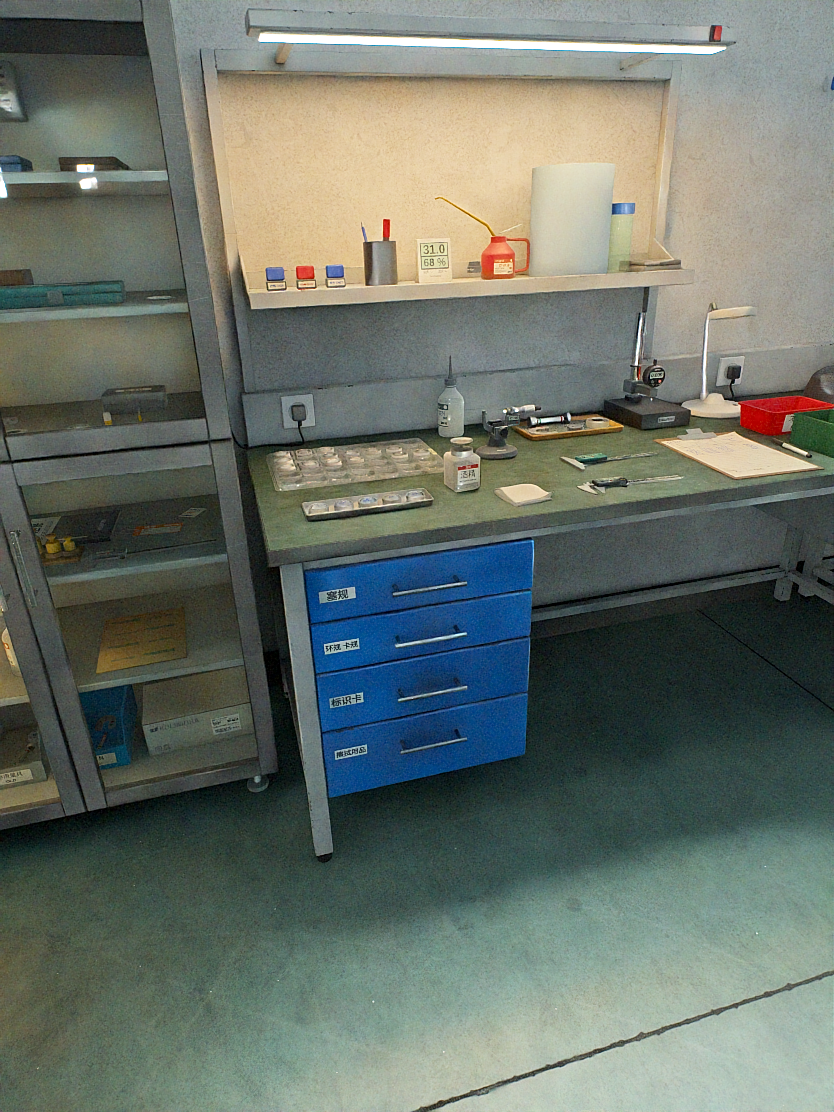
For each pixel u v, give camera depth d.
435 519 1.369
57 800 1.634
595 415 2.020
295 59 1.575
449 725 1.559
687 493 1.456
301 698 1.427
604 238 1.754
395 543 1.317
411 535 1.319
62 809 1.638
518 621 1.497
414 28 1.343
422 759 1.577
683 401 2.180
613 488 1.497
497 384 1.995
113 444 1.351
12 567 1.392
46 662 1.487
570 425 1.909
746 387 2.222
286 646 2.123
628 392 2.019
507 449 1.720
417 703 1.511
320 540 1.294
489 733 1.599
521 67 1.704
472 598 1.451
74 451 1.338
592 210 1.704
